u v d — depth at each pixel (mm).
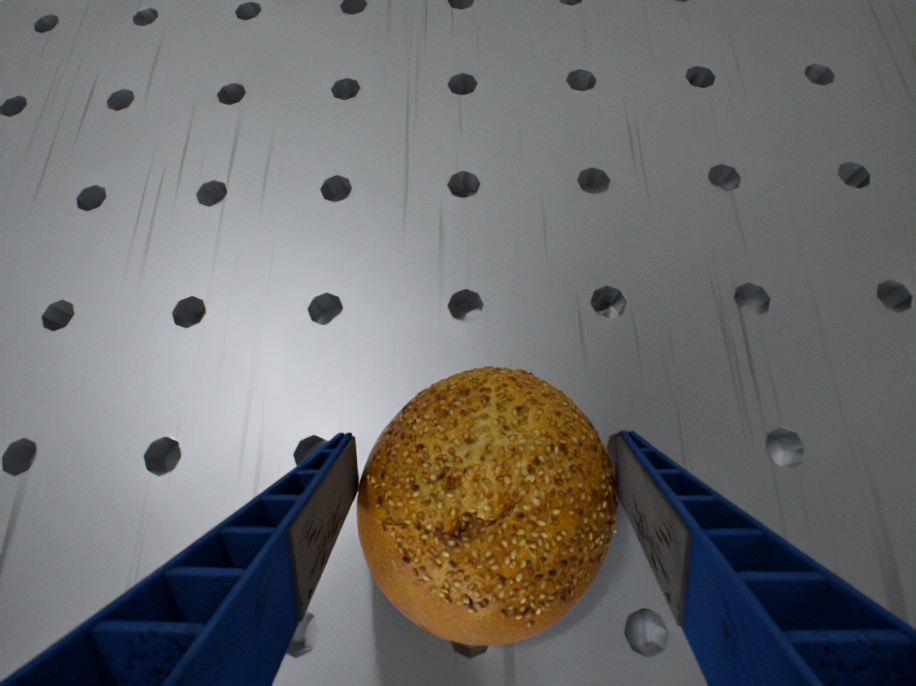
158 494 159
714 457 156
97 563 152
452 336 173
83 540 155
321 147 203
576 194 191
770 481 153
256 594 82
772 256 179
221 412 167
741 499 152
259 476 160
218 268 186
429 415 133
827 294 173
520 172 195
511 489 121
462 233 187
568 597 124
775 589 77
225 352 175
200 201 200
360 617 145
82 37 231
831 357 166
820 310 172
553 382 167
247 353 174
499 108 207
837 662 65
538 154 198
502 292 178
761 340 169
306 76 217
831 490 152
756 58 211
